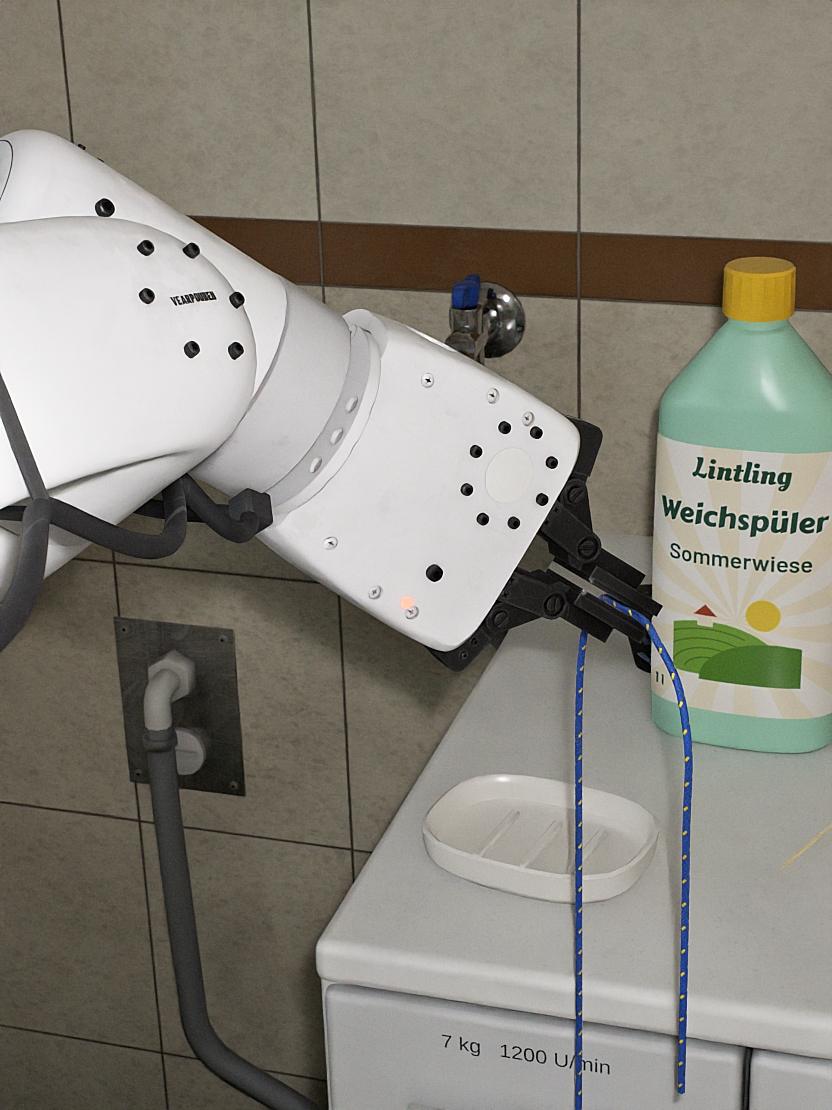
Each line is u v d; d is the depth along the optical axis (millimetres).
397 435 707
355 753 1693
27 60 1540
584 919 997
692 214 1431
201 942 1822
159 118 1526
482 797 1091
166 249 568
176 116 1521
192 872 1794
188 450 559
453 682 1638
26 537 481
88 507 581
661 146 1419
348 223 1511
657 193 1433
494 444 728
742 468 1083
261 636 1677
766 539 1094
